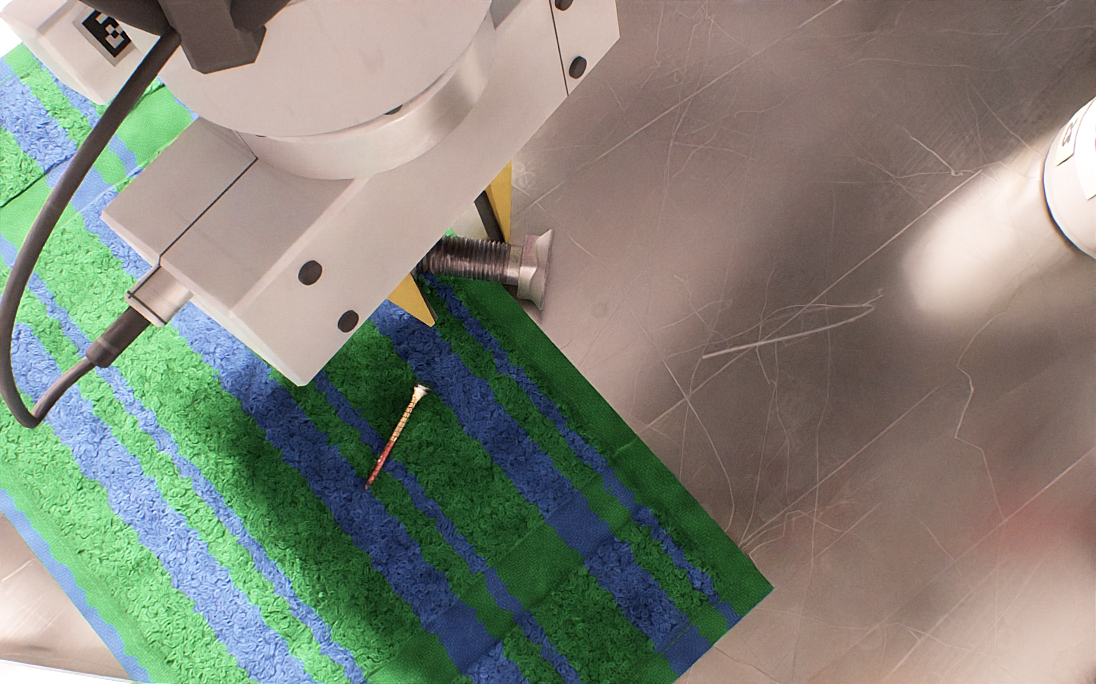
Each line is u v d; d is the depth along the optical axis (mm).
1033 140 359
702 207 354
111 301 344
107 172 353
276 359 244
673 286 349
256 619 325
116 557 329
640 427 340
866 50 365
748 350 345
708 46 365
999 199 355
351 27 184
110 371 340
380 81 198
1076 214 339
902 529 334
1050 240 352
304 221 229
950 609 329
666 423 340
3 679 296
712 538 330
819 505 335
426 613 325
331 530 330
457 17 201
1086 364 344
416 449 335
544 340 342
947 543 333
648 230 353
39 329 342
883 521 334
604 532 330
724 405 341
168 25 169
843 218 354
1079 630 328
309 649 323
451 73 219
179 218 235
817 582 331
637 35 366
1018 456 338
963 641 327
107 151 354
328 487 333
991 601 330
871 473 337
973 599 330
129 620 325
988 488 336
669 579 327
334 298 248
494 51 238
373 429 336
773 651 327
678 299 348
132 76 168
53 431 336
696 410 341
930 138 359
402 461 334
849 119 360
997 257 351
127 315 232
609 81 363
